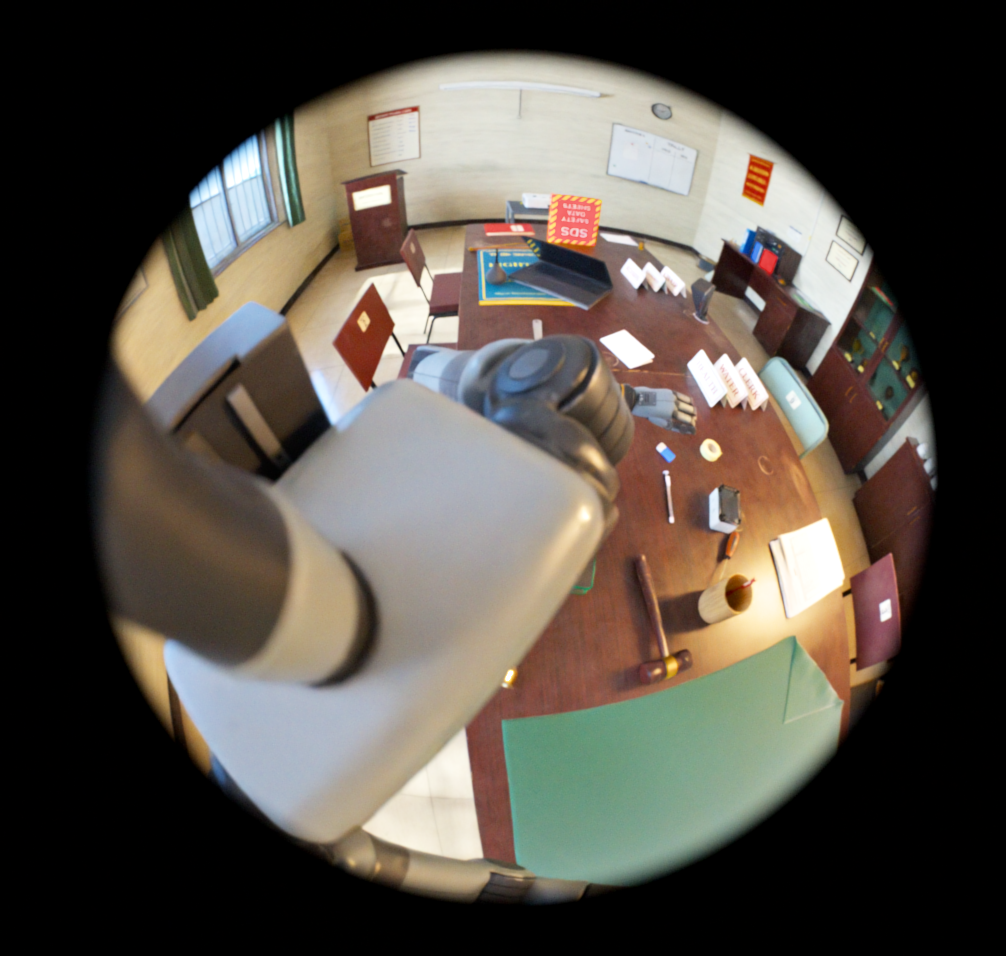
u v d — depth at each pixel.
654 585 0.635
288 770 0.079
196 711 0.079
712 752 0.422
